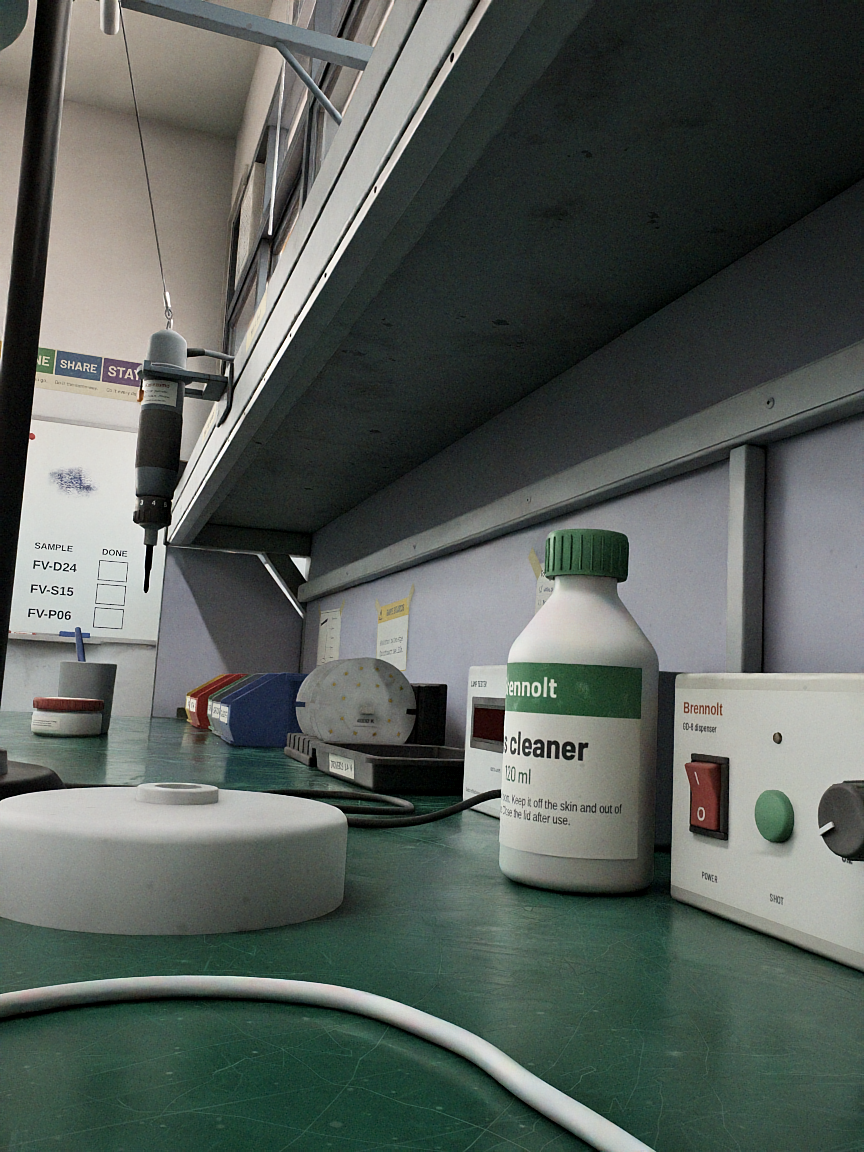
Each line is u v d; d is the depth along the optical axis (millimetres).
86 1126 137
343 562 1476
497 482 919
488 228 568
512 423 897
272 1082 155
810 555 504
